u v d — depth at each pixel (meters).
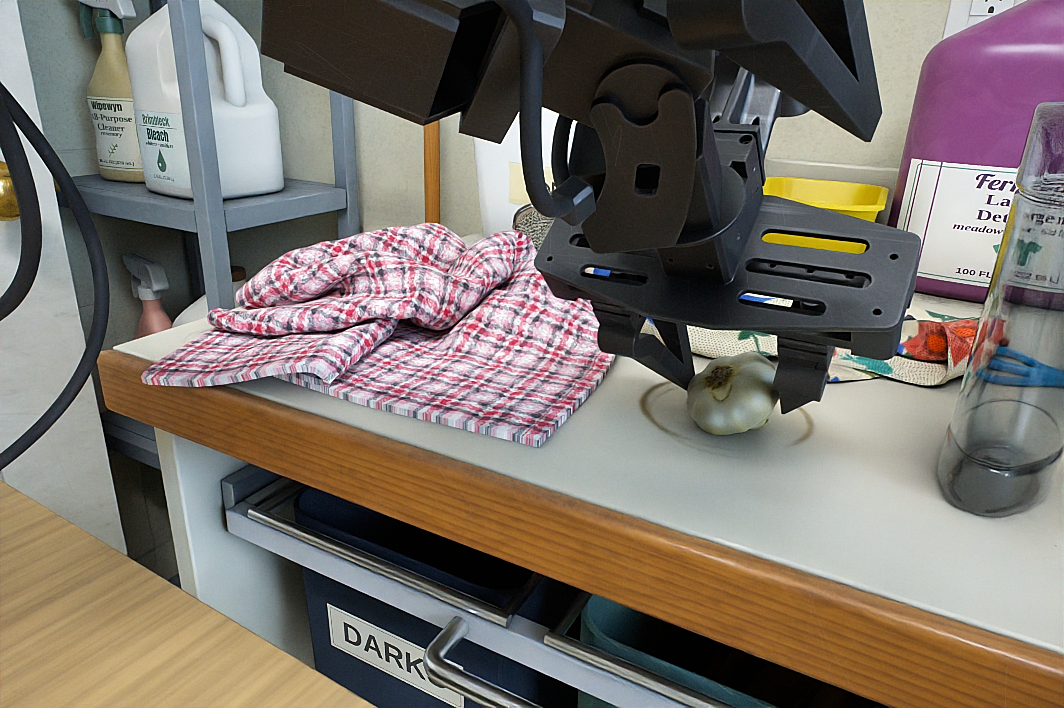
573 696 0.583
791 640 0.271
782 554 0.280
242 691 0.353
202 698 0.348
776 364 0.465
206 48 0.917
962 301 0.613
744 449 0.358
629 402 0.404
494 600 0.449
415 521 0.351
